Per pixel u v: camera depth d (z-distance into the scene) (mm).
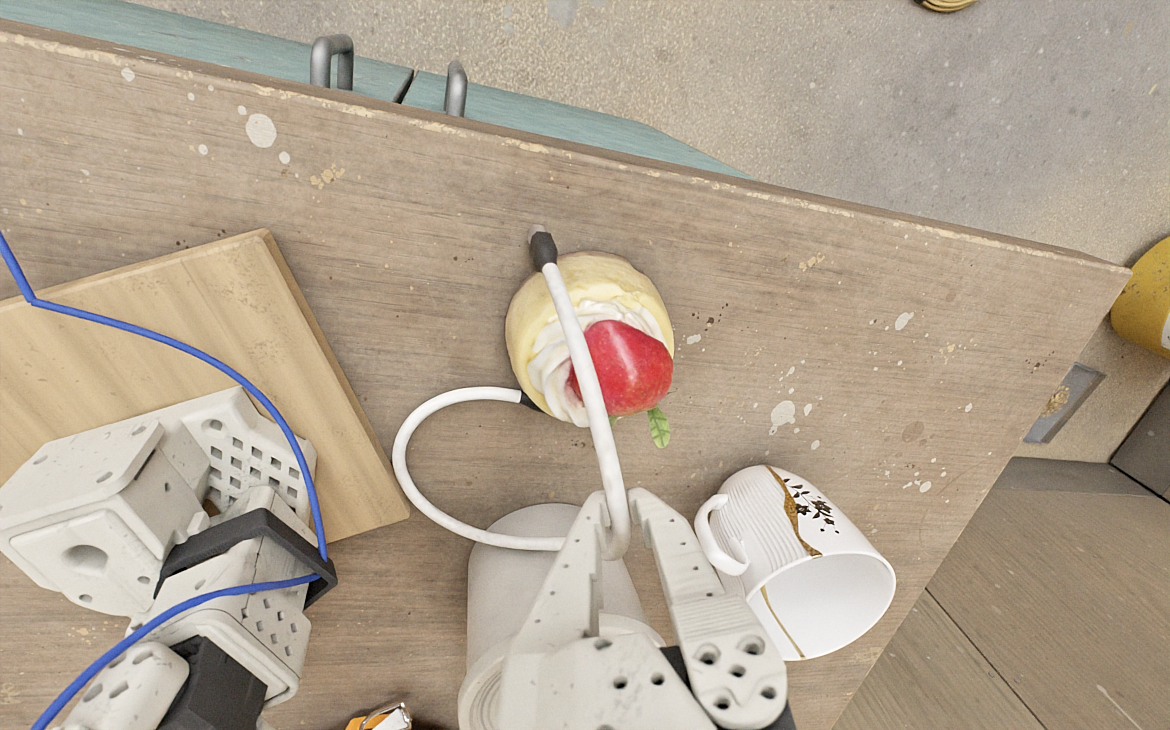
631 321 252
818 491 339
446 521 331
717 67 1075
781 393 353
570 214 275
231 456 265
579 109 876
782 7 1049
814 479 395
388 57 964
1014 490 1573
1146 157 1360
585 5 986
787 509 317
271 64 522
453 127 249
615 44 1023
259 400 256
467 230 269
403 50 964
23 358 243
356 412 289
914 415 385
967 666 989
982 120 1232
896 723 861
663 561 174
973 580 1196
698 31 1040
